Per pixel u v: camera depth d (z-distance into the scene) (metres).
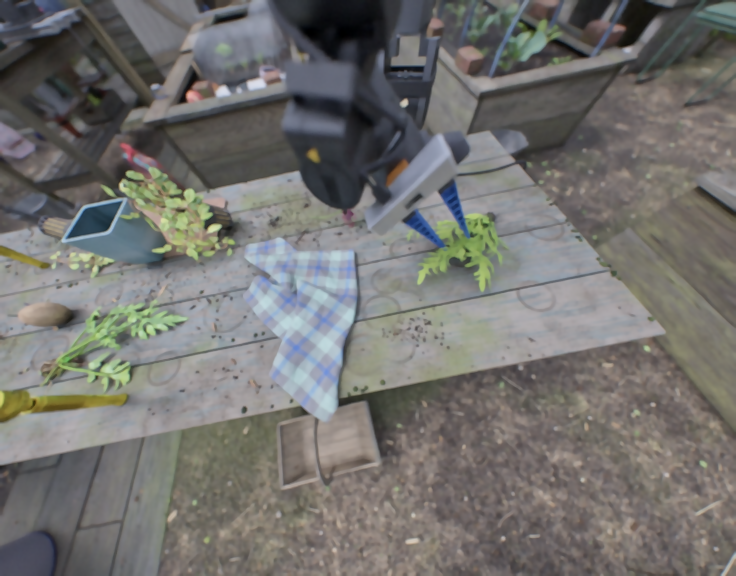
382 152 0.177
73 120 2.766
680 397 0.845
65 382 0.298
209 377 0.280
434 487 0.798
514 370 0.945
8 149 2.336
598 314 0.265
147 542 0.815
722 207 0.710
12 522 0.888
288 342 0.272
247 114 1.084
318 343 0.277
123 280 0.372
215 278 0.353
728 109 1.559
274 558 0.760
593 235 1.208
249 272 0.351
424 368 0.258
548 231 0.327
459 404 0.911
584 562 0.678
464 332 0.272
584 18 2.214
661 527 0.694
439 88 1.563
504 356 0.255
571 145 1.558
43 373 0.296
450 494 0.785
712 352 0.793
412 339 0.275
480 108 1.253
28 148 2.451
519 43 1.250
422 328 0.278
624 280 1.009
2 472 0.976
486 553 0.712
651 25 1.679
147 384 0.285
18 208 1.538
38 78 1.384
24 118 1.291
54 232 0.359
